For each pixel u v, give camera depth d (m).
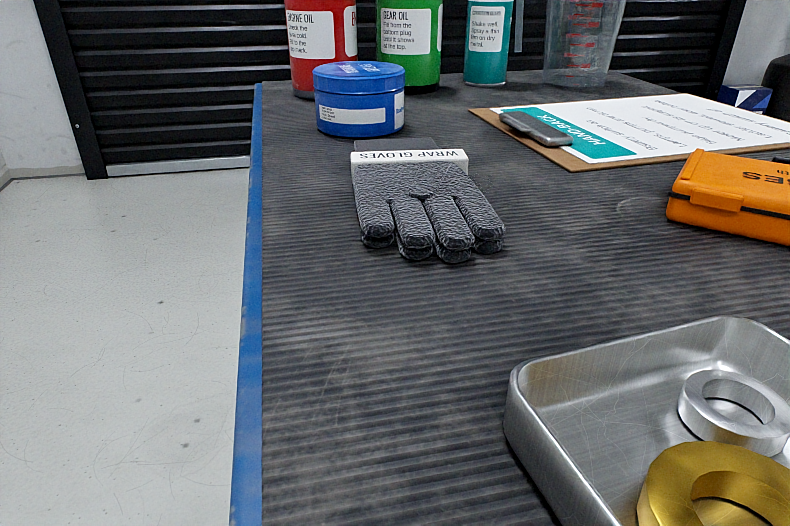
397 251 0.341
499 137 0.560
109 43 2.683
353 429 0.212
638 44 3.285
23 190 2.820
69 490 1.226
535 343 0.260
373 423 0.215
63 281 2.023
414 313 0.282
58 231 2.395
